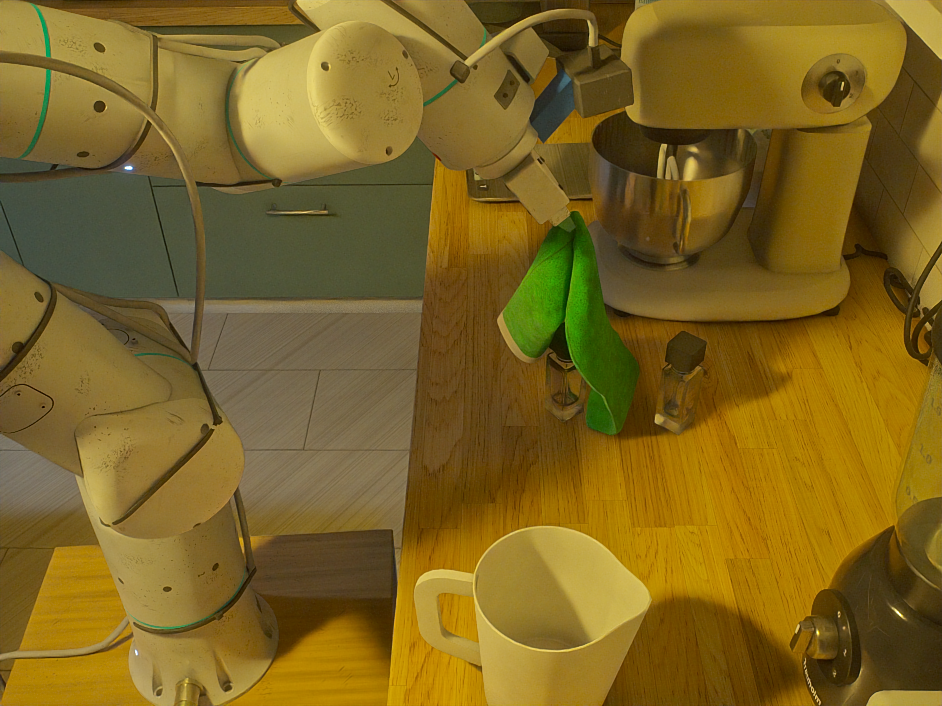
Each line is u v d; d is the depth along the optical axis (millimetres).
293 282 2622
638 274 1224
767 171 1213
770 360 1143
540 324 922
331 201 2463
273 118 689
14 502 2212
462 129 764
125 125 661
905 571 685
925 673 680
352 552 1153
